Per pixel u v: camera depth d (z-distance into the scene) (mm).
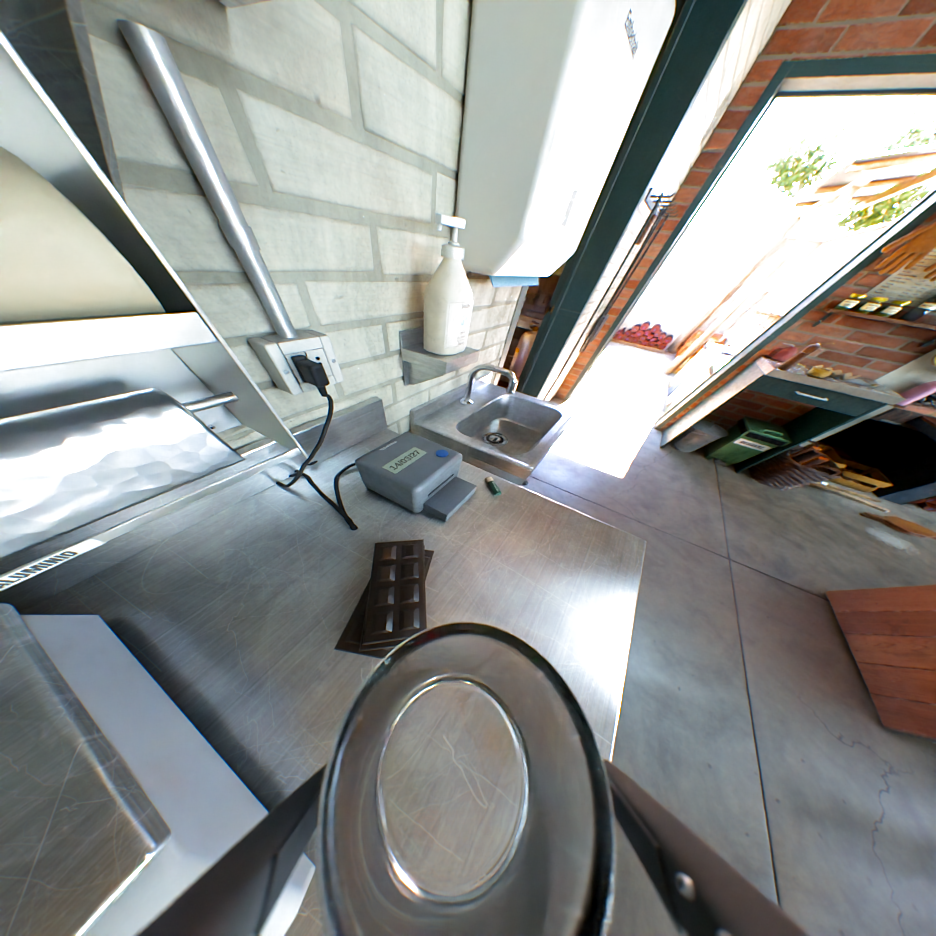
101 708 173
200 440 219
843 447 2472
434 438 655
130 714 181
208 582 292
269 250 246
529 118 280
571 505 1516
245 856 52
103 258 118
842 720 891
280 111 202
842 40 952
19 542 169
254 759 202
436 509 372
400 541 328
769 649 1039
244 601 283
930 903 635
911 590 1024
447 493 398
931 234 1105
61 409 170
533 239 377
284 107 203
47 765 135
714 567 1305
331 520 372
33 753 137
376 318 390
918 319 1302
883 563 1461
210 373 230
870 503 1839
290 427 388
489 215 357
